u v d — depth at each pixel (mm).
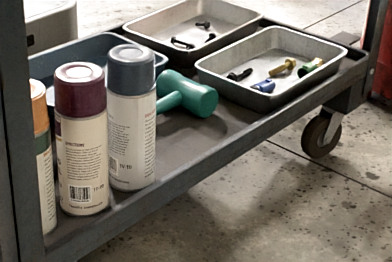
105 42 1362
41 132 832
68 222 930
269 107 1188
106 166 926
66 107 859
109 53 917
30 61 1249
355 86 1371
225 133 1142
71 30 1506
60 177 924
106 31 1433
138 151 961
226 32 1491
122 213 932
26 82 718
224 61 1323
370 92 1717
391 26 1552
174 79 1196
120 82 909
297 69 1350
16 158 746
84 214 937
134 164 970
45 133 838
